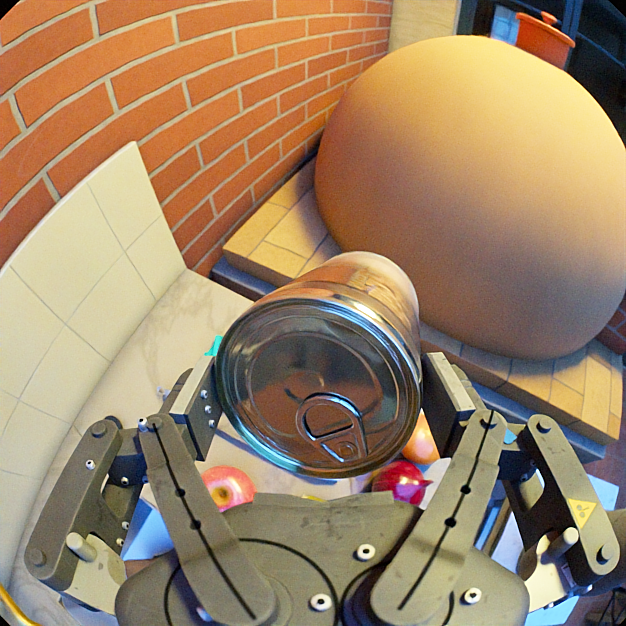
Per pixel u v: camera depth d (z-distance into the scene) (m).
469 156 0.372
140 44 0.242
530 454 0.068
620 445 1.118
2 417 0.261
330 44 0.615
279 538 0.051
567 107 0.286
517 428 0.077
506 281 0.419
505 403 0.545
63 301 0.344
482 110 0.343
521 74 0.307
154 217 0.454
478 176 0.374
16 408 0.290
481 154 0.361
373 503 0.059
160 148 0.402
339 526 0.053
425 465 0.421
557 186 0.322
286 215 0.703
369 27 0.712
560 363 0.522
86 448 0.065
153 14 0.217
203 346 0.515
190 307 0.553
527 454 0.069
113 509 0.066
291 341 0.101
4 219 0.210
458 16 0.730
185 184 0.499
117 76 0.251
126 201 0.383
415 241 0.477
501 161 0.349
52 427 0.374
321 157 0.649
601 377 0.499
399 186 0.458
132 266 0.457
